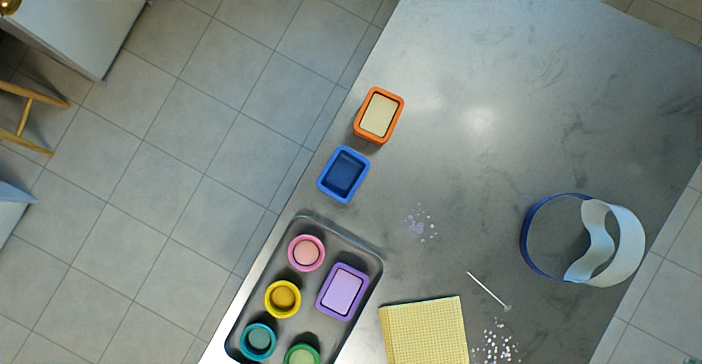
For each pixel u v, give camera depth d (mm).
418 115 660
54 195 1541
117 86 1558
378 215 654
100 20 1340
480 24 666
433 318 634
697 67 662
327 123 1549
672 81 661
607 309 646
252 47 1562
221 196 1539
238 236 1532
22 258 1531
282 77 1557
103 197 1540
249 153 1545
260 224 1534
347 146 658
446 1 668
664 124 658
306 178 656
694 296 1517
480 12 667
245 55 1561
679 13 1561
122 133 1550
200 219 1535
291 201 655
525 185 655
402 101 625
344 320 607
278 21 1566
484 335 645
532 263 623
